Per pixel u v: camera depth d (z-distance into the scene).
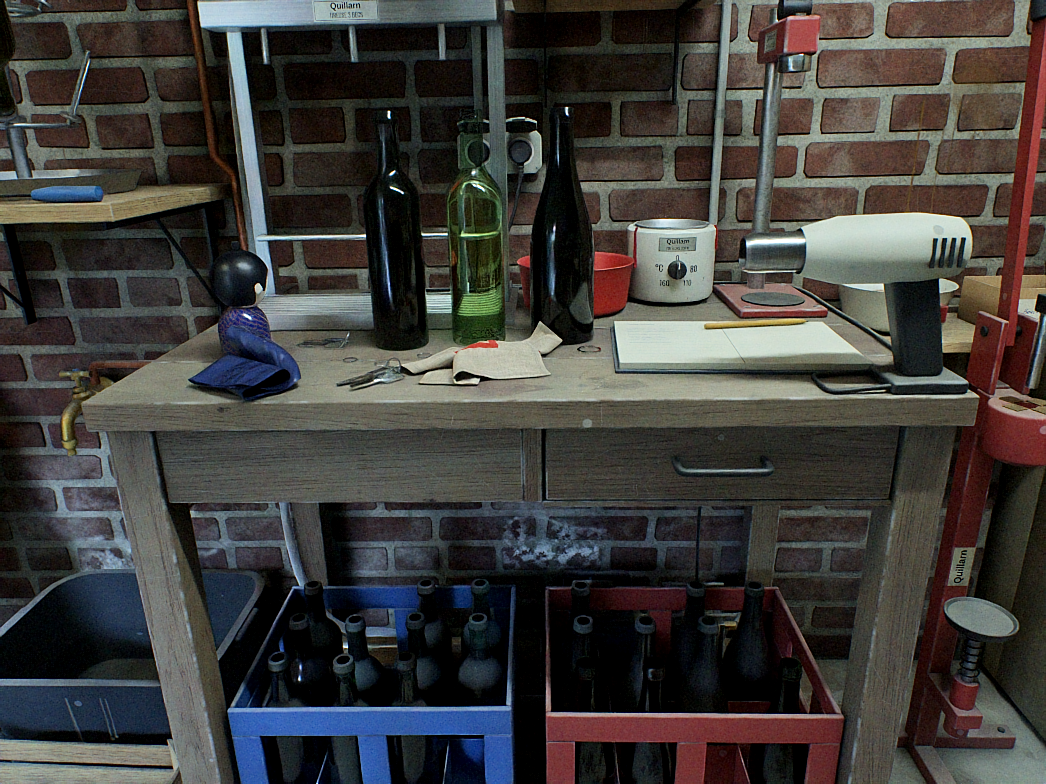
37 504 1.596
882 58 1.259
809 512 1.551
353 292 1.365
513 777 1.057
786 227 1.360
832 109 1.289
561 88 1.290
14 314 1.461
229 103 1.319
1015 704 1.532
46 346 1.481
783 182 1.334
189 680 0.968
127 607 1.593
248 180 1.182
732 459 0.847
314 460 0.866
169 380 0.889
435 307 1.129
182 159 1.349
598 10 1.225
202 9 1.014
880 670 0.930
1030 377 1.070
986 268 1.369
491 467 0.862
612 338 1.014
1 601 1.688
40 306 1.451
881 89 1.278
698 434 0.838
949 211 1.339
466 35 1.270
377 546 1.610
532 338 1.008
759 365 0.868
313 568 1.525
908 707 1.530
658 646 1.314
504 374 0.875
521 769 1.252
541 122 1.311
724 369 0.873
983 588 1.612
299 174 1.352
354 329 1.098
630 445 0.845
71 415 1.375
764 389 0.817
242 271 0.903
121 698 1.274
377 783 1.061
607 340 1.020
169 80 1.306
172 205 1.134
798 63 1.040
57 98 1.321
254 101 1.158
